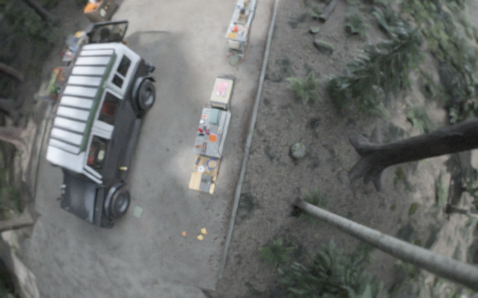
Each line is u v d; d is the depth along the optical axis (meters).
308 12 4.964
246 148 4.691
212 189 4.228
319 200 4.400
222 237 4.550
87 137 2.837
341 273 2.817
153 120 4.866
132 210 4.597
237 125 4.859
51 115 4.896
